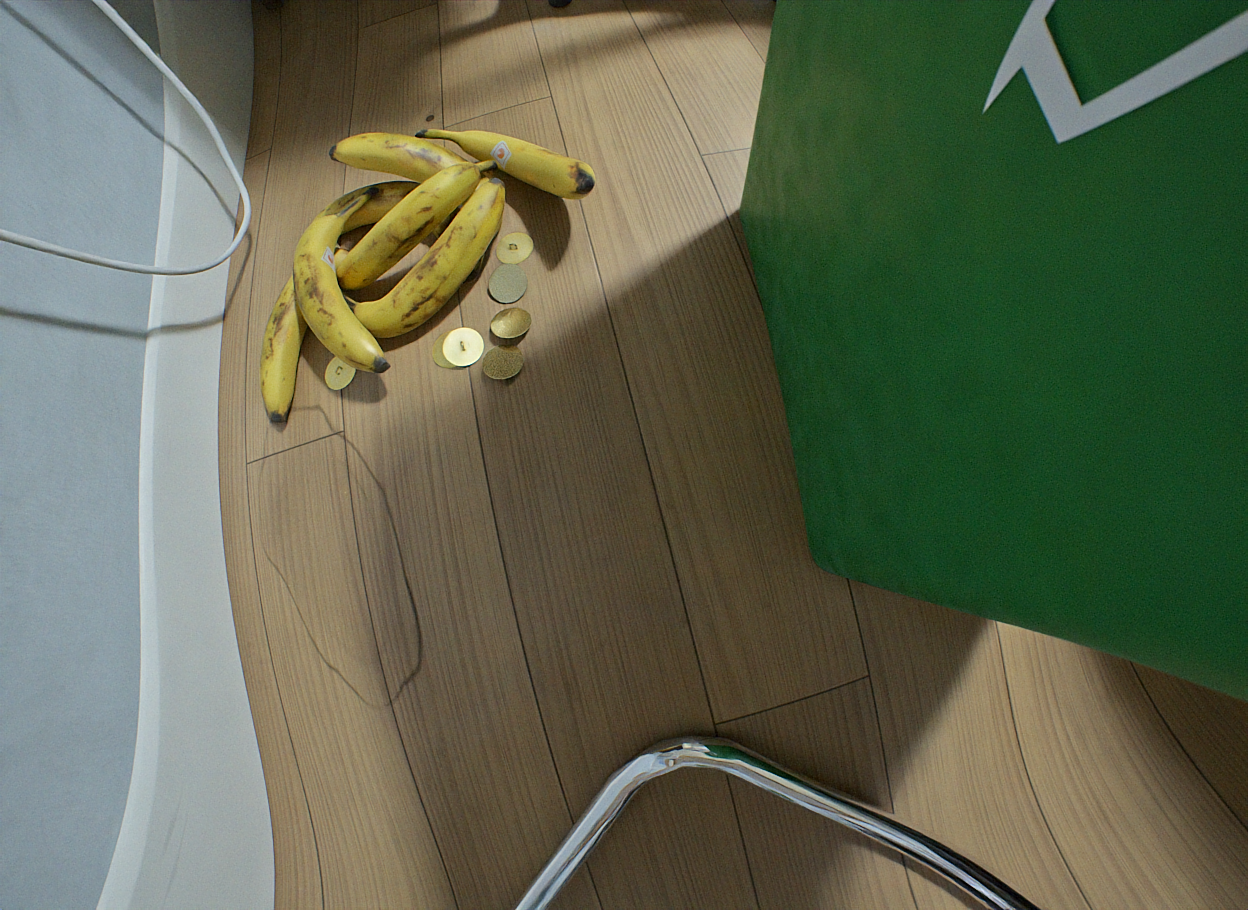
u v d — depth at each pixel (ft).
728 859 0.938
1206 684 0.240
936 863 0.819
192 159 1.228
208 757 0.897
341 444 1.198
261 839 0.957
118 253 0.982
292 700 1.064
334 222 1.152
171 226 1.123
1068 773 0.918
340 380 1.229
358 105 1.483
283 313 1.157
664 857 0.949
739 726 1.011
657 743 0.984
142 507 0.918
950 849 0.836
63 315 0.855
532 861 0.959
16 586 0.716
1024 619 0.365
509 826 0.982
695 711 1.025
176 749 0.842
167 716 0.843
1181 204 0.199
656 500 1.126
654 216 1.278
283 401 1.168
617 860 0.953
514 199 1.318
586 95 1.398
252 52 1.609
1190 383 0.202
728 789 0.980
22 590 0.720
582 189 1.046
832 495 0.866
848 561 0.821
